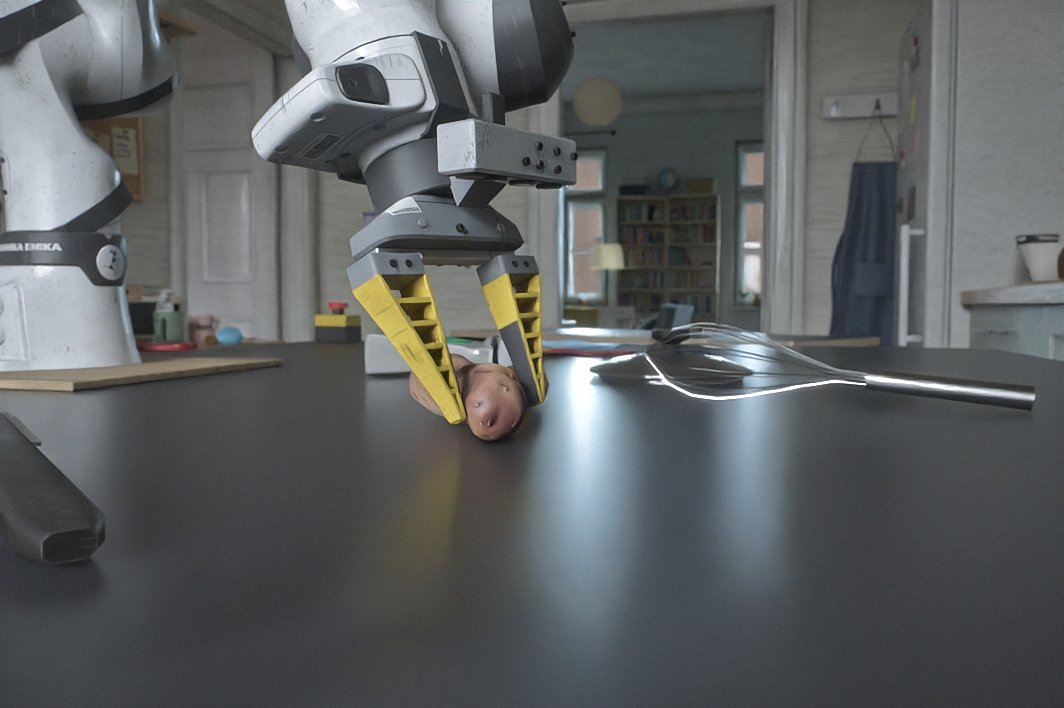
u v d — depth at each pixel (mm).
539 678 164
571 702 154
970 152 2243
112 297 879
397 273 424
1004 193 2227
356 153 468
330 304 1642
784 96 3377
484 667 169
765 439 460
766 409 592
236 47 4030
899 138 2788
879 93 3281
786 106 3377
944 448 431
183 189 3007
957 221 2261
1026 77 2197
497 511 298
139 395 675
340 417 546
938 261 2279
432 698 156
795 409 593
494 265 499
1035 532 270
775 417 550
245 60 3805
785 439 460
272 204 3814
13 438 303
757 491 331
